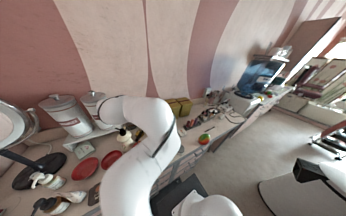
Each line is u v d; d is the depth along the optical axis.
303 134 1.907
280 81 1.208
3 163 0.349
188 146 0.530
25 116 0.260
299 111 2.483
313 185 0.628
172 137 0.168
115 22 0.353
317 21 1.053
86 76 0.405
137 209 0.108
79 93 0.428
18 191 0.310
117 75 0.463
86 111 0.491
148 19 0.396
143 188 0.123
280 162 1.302
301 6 0.923
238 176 1.088
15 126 0.252
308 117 2.366
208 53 0.677
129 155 0.144
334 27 1.035
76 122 0.386
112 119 0.197
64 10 0.285
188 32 0.514
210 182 1.007
